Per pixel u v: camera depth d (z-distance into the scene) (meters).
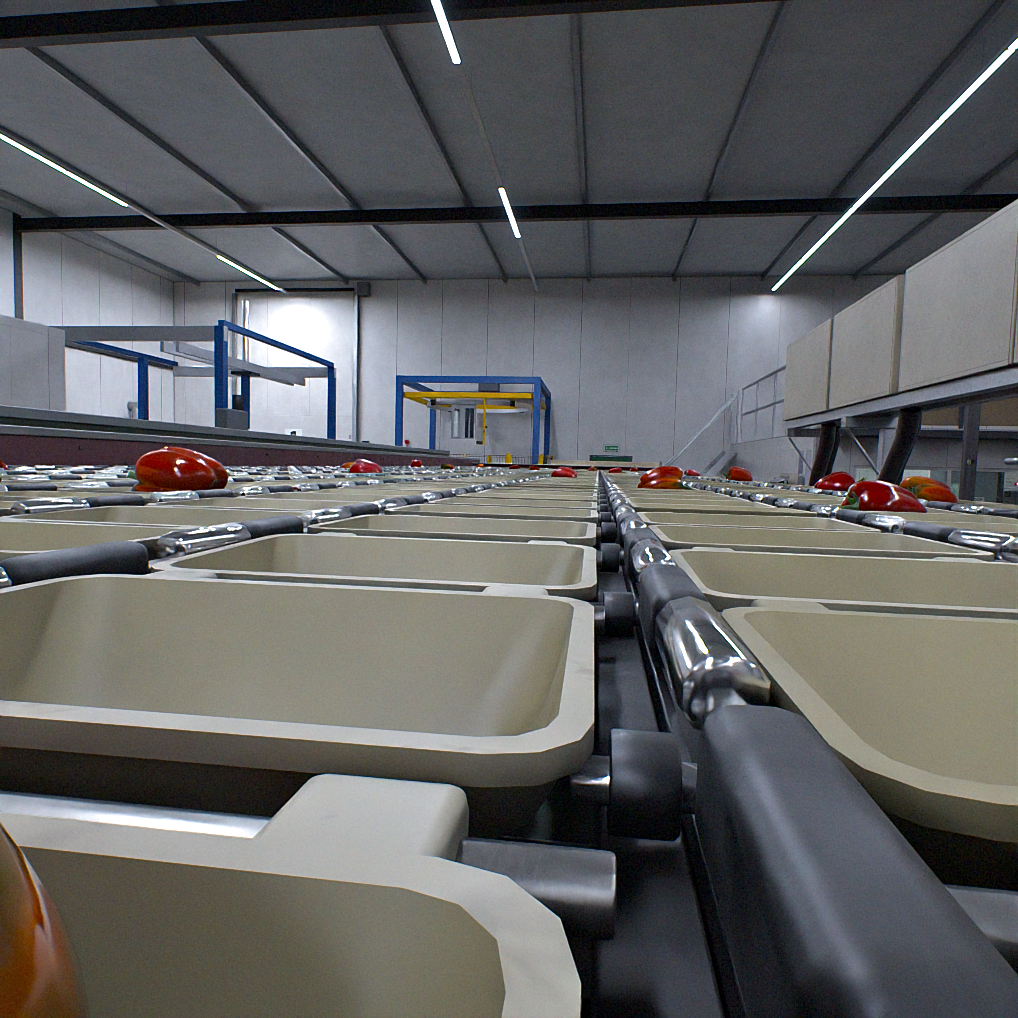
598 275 14.703
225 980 0.065
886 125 8.061
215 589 0.231
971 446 4.792
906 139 8.386
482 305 15.221
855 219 11.074
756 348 14.500
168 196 10.848
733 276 14.472
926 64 6.843
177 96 7.821
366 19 5.910
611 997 0.085
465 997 0.059
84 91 7.587
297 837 0.079
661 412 14.846
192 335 6.467
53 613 0.220
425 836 0.080
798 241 11.912
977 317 1.613
